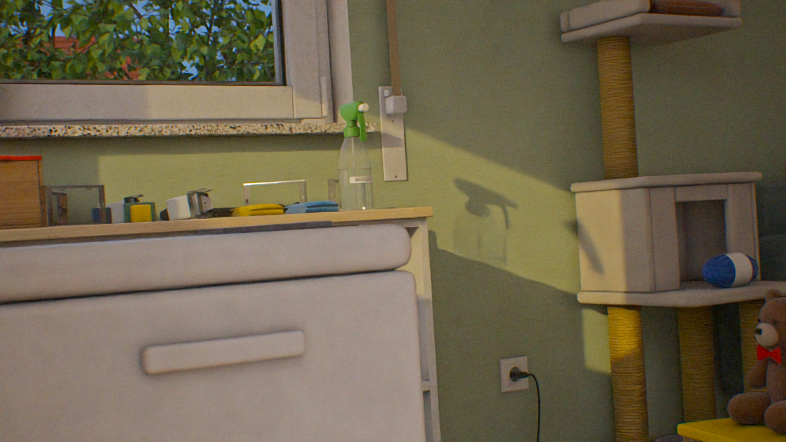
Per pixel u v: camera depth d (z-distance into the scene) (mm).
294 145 2668
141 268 671
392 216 2351
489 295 2935
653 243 2824
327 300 732
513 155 2989
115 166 2450
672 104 3282
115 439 660
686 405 3101
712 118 3362
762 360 2219
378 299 751
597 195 2951
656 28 2877
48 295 647
